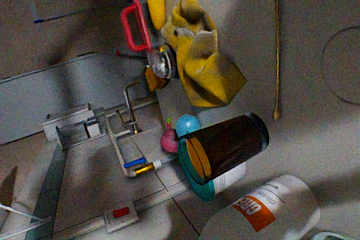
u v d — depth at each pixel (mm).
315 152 233
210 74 351
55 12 2114
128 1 2341
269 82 270
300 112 238
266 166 329
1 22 1910
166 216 490
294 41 215
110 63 1715
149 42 576
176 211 500
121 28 2442
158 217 492
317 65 199
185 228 442
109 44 2424
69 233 467
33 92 1512
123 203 551
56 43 2184
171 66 486
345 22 159
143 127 1144
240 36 291
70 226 507
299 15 198
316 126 222
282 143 281
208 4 331
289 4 203
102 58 1682
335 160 210
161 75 505
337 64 179
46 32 2118
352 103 176
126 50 1747
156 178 657
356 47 158
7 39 1967
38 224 525
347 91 178
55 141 1253
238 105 351
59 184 731
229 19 299
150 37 600
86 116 1337
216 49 335
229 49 324
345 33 163
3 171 978
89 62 1646
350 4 150
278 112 262
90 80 1676
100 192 638
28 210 602
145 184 637
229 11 293
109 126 1200
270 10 228
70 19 2193
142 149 885
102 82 1718
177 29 367
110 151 933
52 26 2131
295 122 250
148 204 530
